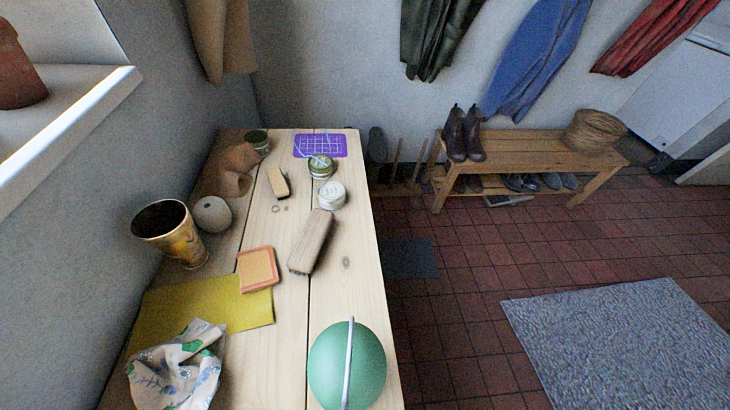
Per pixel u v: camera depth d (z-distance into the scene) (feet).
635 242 5.642
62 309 1.178
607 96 5.161
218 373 1.323
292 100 4.615
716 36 6.837
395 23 3.831
